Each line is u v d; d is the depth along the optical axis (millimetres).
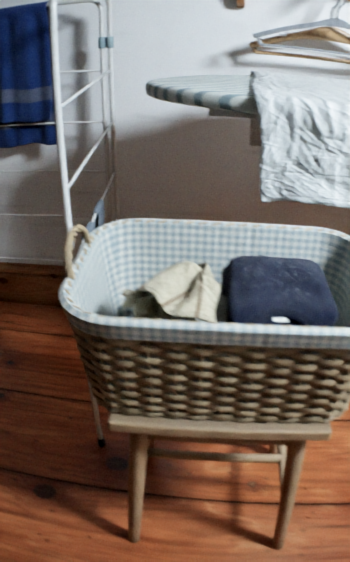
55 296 1675
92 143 1369
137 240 833
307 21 1091
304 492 1032
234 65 1192
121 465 1116
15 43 1116
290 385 631
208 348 609
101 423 1235
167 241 829
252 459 929
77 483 1063
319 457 1122
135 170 1402
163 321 573
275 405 666
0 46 1119
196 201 1433
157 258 846
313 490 1035
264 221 1440
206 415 692
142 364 631
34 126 1288
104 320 577
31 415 1249
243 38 1146
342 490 1027
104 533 944
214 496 1036
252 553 897
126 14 1143
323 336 556
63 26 1176
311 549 894
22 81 1174
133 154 1374
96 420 1108
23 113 1229
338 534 920
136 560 887
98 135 1353
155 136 1336
